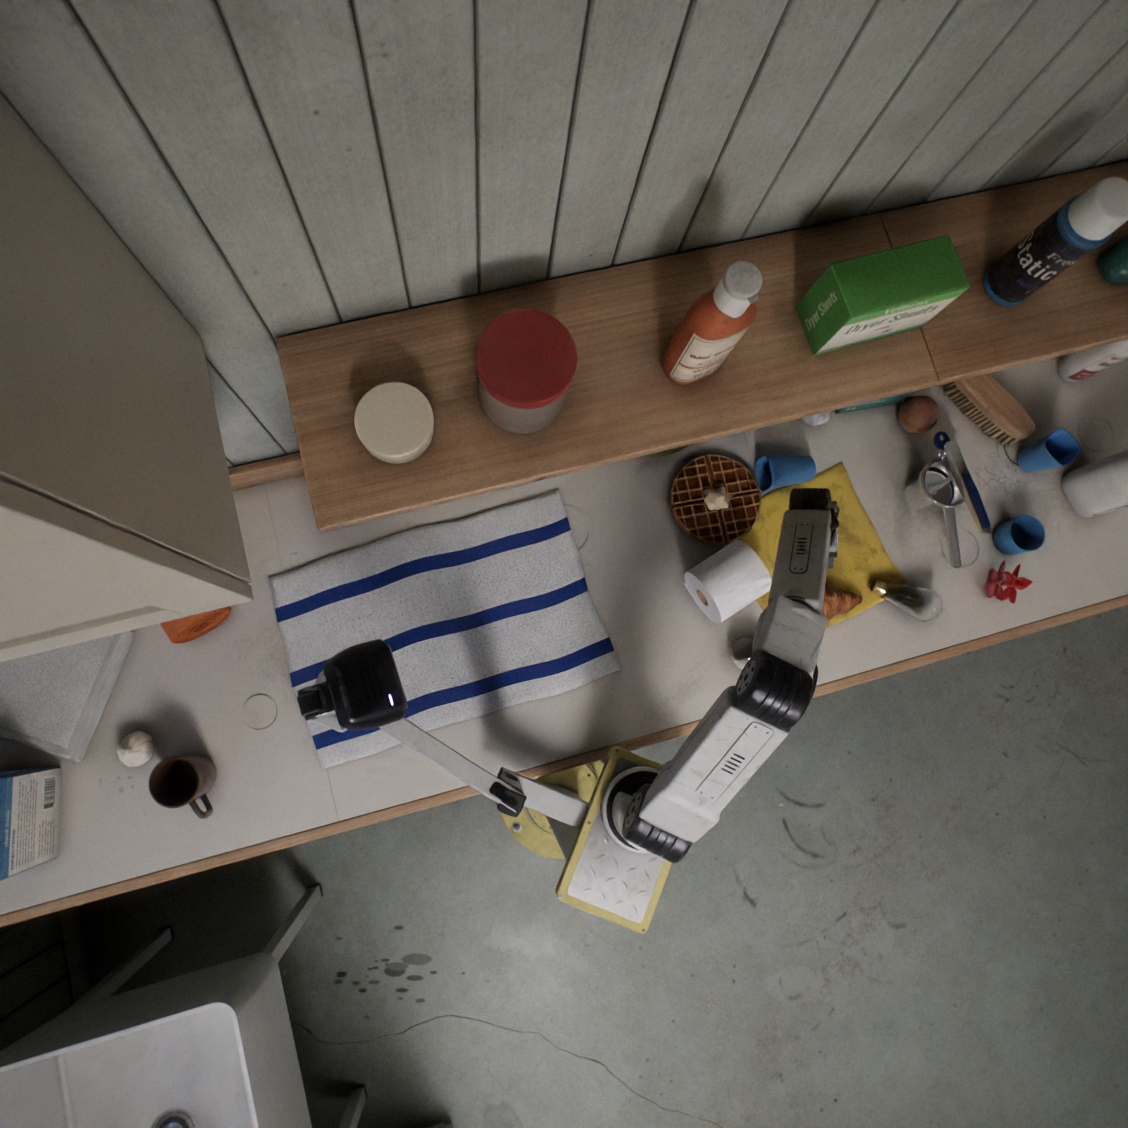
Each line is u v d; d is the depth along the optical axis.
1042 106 0.923
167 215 0.710
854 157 0.924
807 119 0.826
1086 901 2.350
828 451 1.568
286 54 0.576
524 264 0.968
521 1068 2.145
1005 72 0.837
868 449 1.576
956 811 2.365
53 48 0.522
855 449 1.573
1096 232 0.899
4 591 0.606
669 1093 2.164
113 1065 1.567
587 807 1.319
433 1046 2.137
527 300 1.008
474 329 0.996
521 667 1.441
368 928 2.176
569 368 0.877
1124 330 1.072
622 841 1.268
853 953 2.269
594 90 0.699
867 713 2.396
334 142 0.677
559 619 1.462
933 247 0.945
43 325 0.517
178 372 0.800
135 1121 1.553
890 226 1.071
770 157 0.878
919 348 1.042
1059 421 1.622
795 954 2.256
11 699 1.330
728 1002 2.219
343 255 0.847
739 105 0.773
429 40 0.598
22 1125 1.428
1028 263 0.983
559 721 1.435
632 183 0.859
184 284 0.820
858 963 2.266
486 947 2.193
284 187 0.716
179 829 1.350
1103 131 1.024
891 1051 2.231
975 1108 2.222
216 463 0.860
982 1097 2.229
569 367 0.878
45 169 0.585
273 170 0.690
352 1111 1.968
